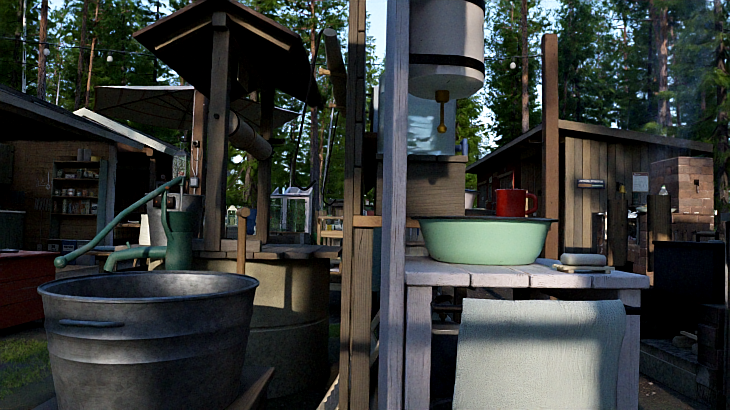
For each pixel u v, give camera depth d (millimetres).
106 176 8454
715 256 2240
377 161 1337
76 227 8444
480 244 956
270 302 2184
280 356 2200
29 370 2367
